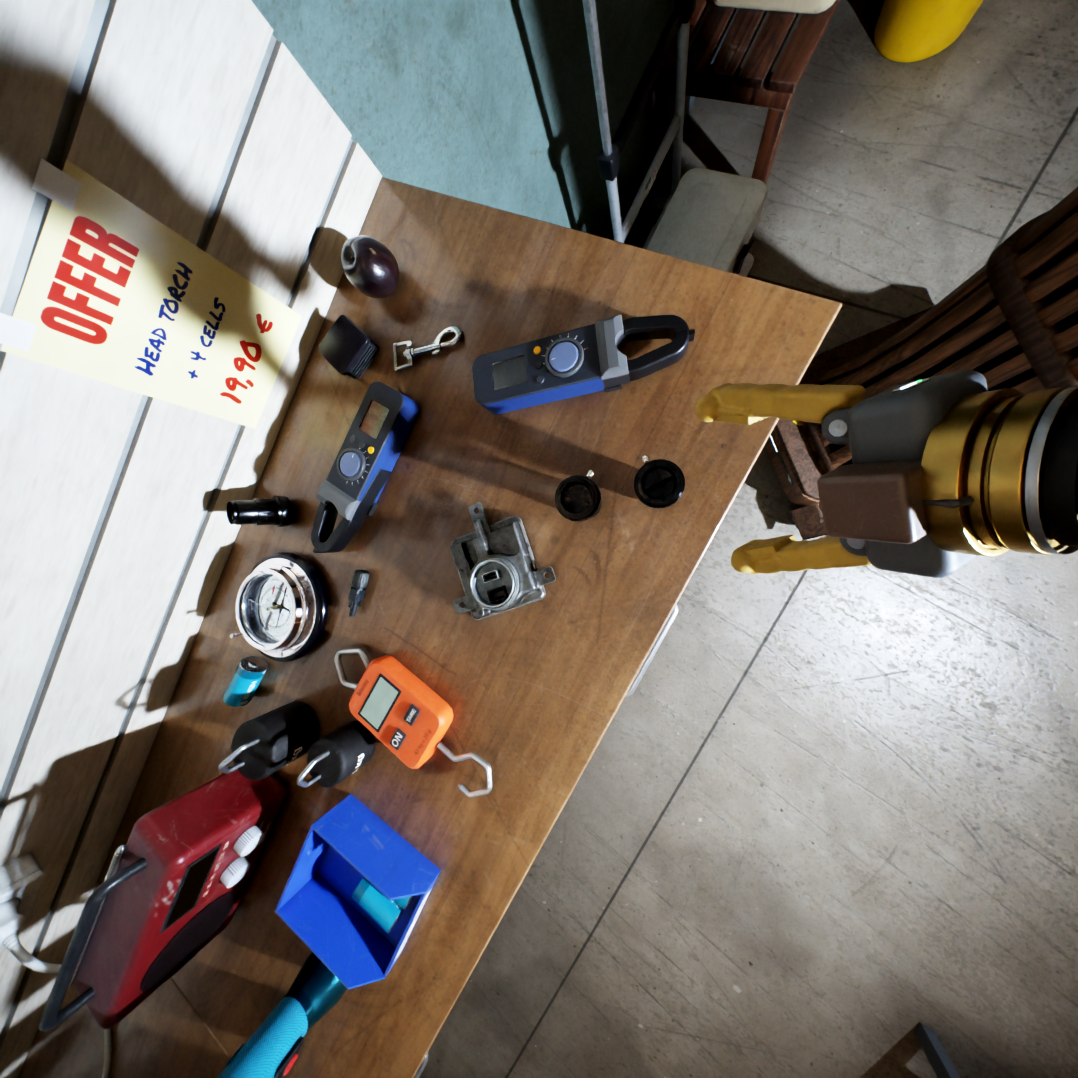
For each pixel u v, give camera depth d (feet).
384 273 1.531
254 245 1.434
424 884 1.442
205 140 1.209
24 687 1.455
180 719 1.981
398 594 1.615
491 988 4.532
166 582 1.719
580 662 1.379
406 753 1.474
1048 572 3.209
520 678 1.444
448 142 2.003
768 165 3.460
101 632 1.590
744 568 0.948
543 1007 4.343
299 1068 1.689
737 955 3.792
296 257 1.569
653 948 4.021
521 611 1.451
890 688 3.499
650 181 2.971
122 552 1.524
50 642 1.460
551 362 1.301
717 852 3.873
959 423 0.498
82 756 1.755
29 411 1.157
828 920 3.582
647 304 1.349
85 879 2.064
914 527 0.524
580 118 2.777
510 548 1.430
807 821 3.655
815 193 3.801
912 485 0.513
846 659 3.604
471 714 1.499
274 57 1.260
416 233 1.645
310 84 1.360
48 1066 2.213
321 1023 1.662
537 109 2.404
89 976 1.419
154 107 1.096
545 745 1.408
